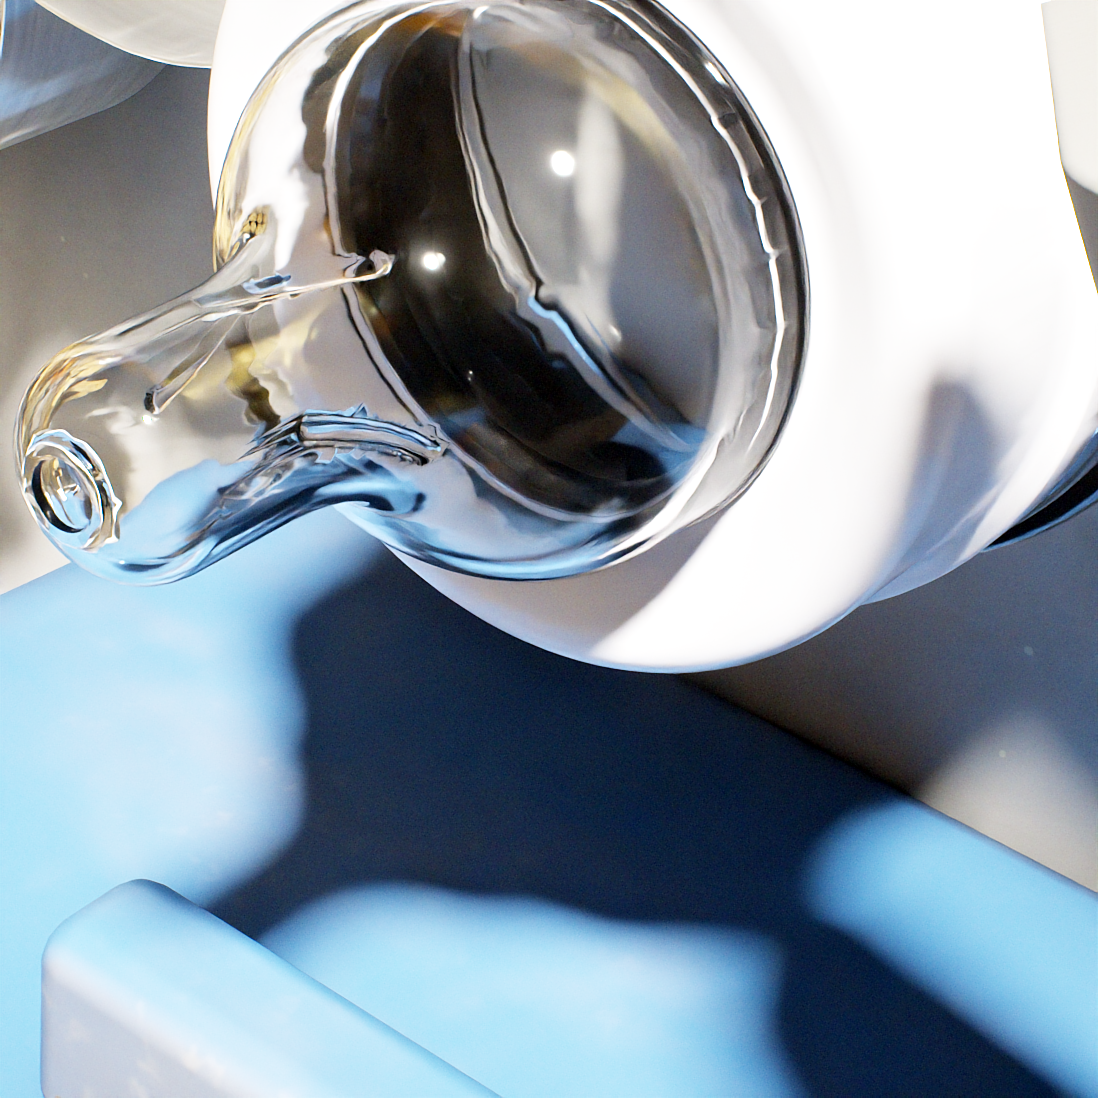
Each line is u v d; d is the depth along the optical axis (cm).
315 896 26.2
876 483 17.3
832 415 17.5
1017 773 28.5
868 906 27.2
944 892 27.6
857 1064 25.1
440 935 25.9
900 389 16.9
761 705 30.3
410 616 30.7
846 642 29.2
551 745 28.9
